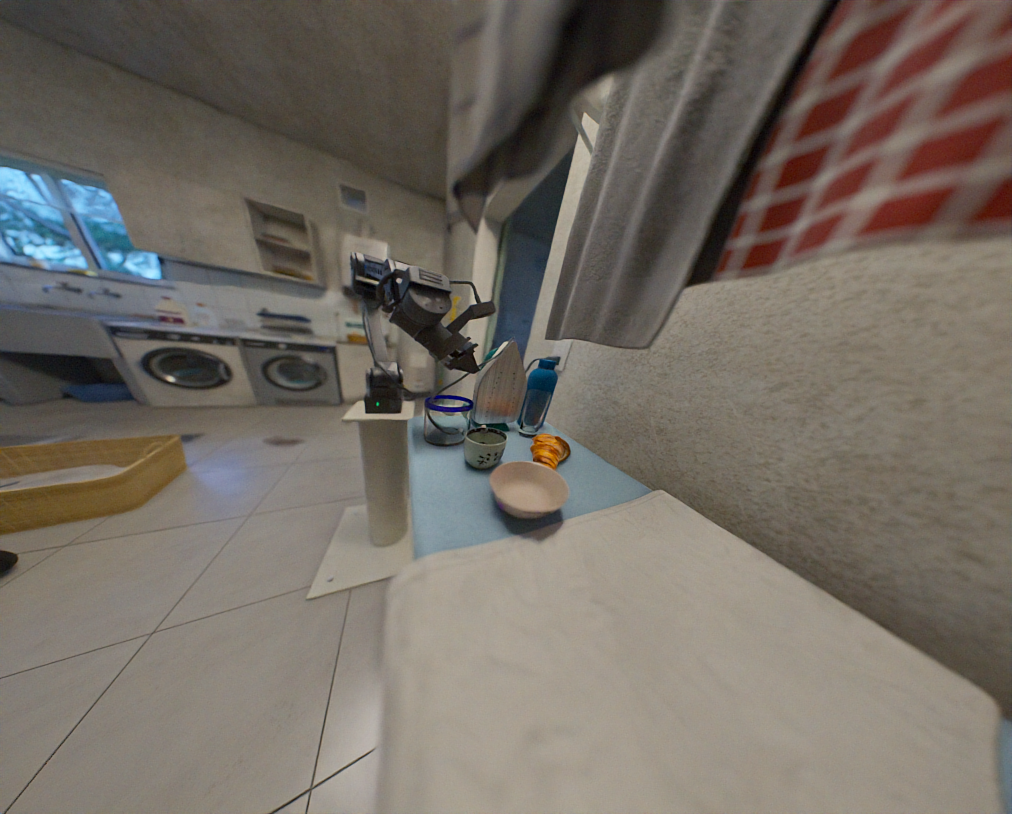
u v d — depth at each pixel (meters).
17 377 1.516
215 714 0.482
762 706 0.134
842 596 0.239
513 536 0.231
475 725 0.111
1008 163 0.098
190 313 1.964
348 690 0.538
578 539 0.236
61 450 0.967
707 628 0.171
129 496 0.883
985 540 0.181
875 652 0.167
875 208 0.123
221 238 1.663
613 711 0.124
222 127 1.612
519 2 0.095
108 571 0.702
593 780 0.103
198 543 0.819
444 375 2.522
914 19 0.119
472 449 0.316
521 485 0.302
